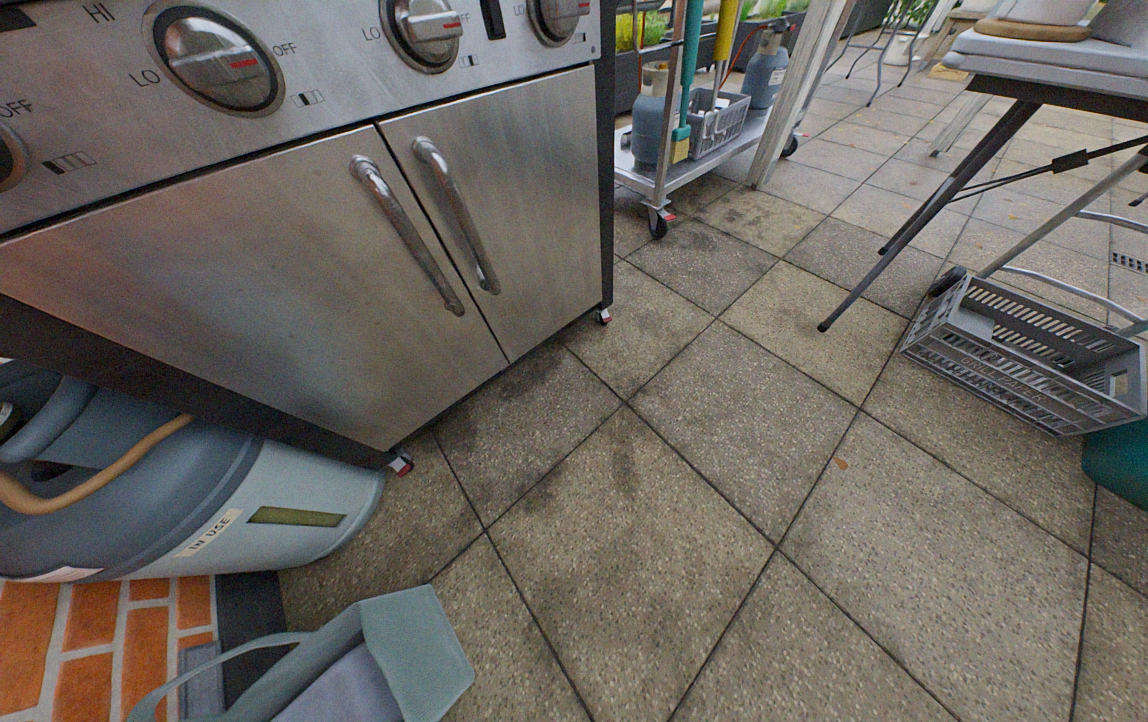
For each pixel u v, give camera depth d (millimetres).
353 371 496
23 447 282
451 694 468
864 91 2627
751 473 741
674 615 588
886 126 2092
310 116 290
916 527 653
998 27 438
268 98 260
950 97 2459
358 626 498
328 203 345
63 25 182
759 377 904
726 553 645
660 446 793
